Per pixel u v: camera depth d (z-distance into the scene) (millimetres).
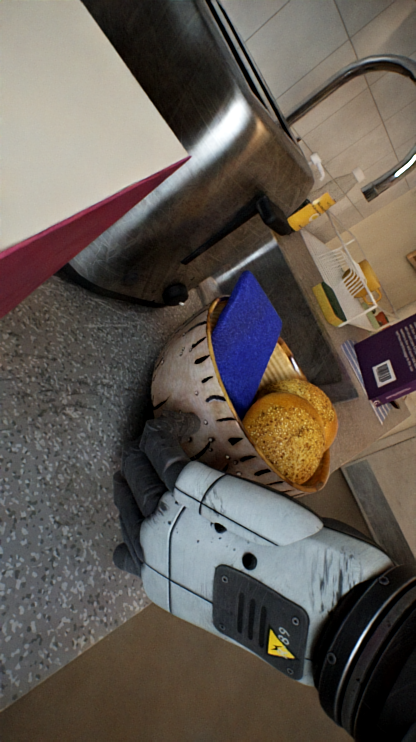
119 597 277
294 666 170
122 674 1271
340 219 1405
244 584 177
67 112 68
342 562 165
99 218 78
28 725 1033
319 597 163
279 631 170
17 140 55
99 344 370
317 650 165
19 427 275
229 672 1594
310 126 929
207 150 304
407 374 1007
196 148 303
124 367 382
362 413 941
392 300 2860
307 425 348
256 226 386
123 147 79
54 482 277
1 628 217
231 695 1553
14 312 313
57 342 333
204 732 1399
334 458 687
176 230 347
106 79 87
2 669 210
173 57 303
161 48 308
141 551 212
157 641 1413
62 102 68
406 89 942
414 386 997
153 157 88
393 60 692
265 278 1040
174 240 357
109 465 319
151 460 220
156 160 88
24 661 218
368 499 3310
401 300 2972
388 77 885
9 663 213
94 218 72
